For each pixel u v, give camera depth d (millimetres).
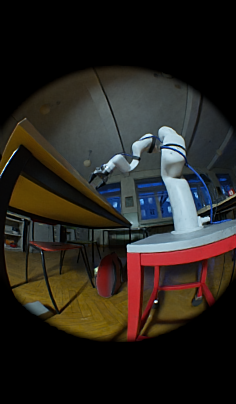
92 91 789
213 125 956
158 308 255
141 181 3769
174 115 1310
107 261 574
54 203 346
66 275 733
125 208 3492
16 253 750
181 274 600
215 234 78
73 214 559
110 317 227
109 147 2642
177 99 814
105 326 149
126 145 2578
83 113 1405
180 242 110
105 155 2981
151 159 3160
